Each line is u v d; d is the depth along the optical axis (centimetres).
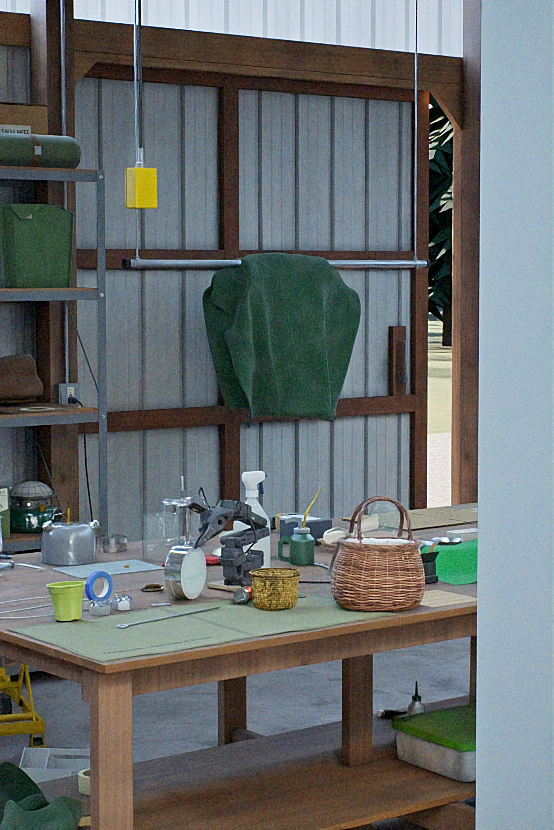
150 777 494.3
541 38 67.7
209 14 824.1
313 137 876.5
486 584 71.6
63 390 761.3
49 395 764.2
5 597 447.1
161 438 831.5
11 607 433.8
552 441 68.3
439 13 914.0
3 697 664.0
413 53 898.2
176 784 487.5
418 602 432.0
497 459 70.8
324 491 894.8
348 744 504.0
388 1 890.8
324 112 879.8
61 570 485.5
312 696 699.5
